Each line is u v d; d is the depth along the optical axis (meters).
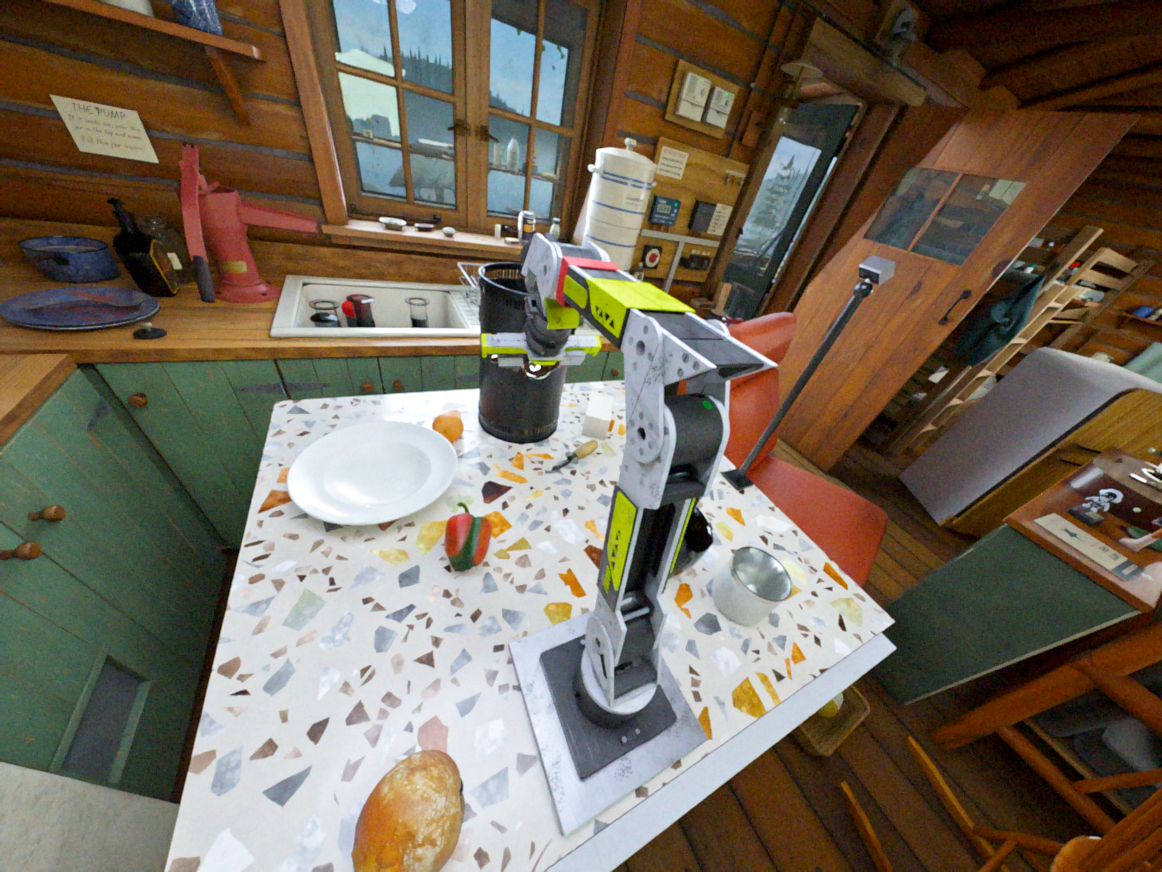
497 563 0.608
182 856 0.325
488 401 0.808
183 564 1.021
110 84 0.920
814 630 0.632
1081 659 1.017
